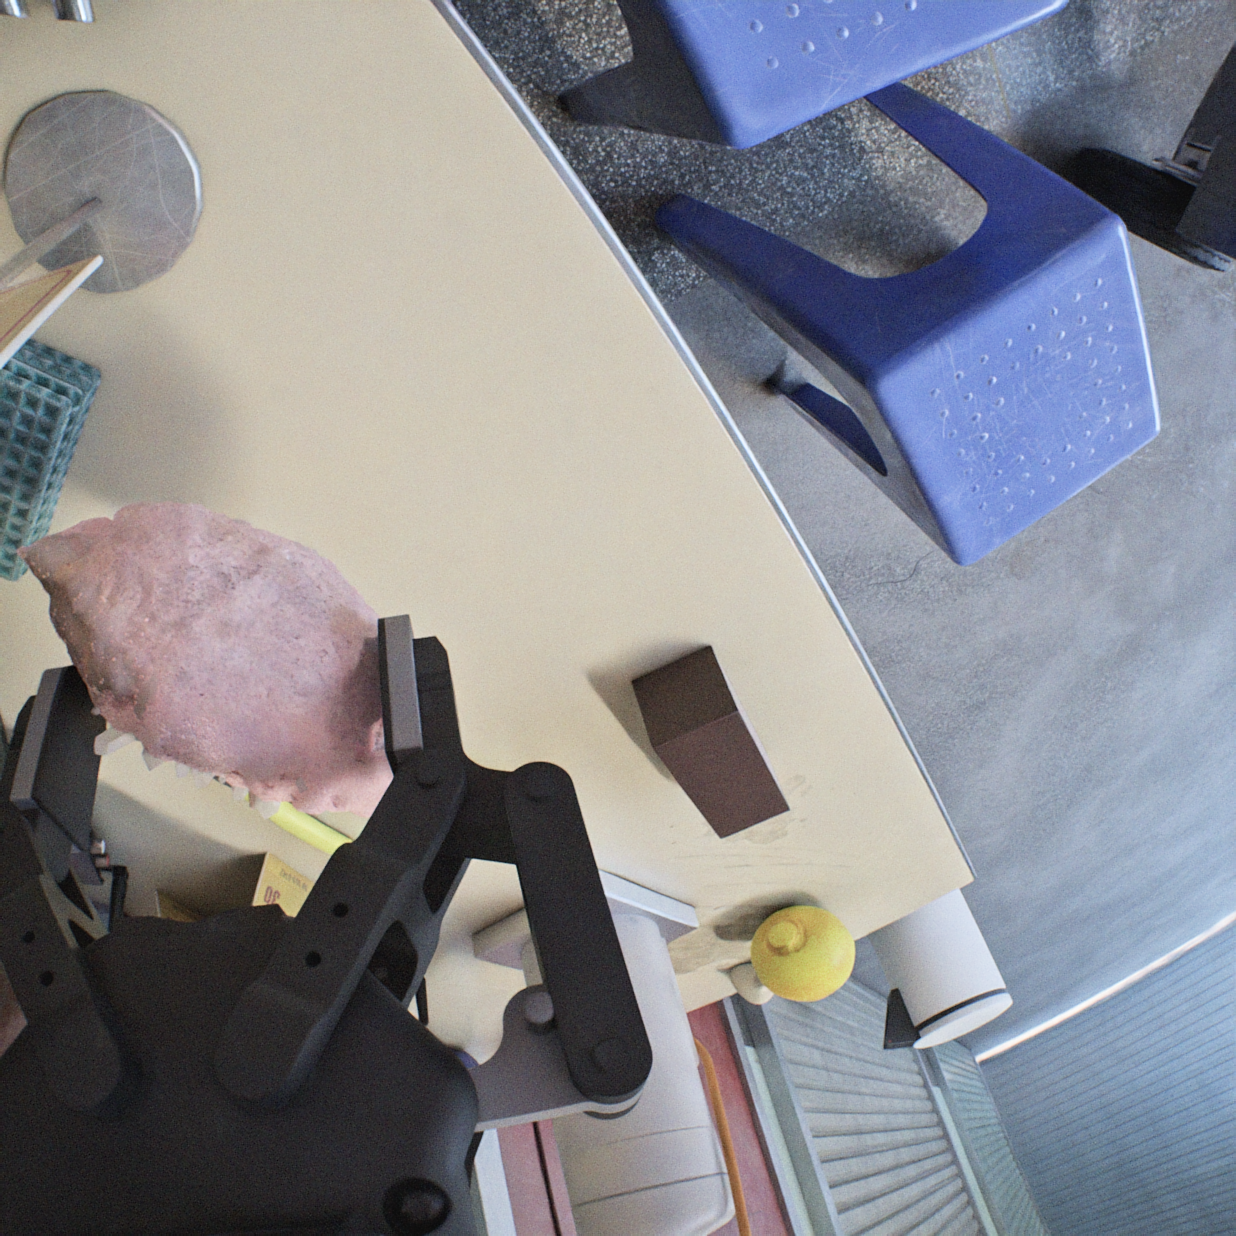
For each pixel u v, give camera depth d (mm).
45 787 129
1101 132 873
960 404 606
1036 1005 5604
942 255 984
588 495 275
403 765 136
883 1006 3541
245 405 222
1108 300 556
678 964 608
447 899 140
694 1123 382
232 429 227
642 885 490
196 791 340
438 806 130
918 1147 2598
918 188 908
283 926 114
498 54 714
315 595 165
